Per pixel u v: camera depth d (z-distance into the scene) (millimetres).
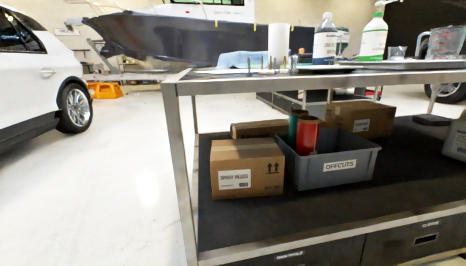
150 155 1986
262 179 822
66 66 2439
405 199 813
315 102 2722
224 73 691
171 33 5316
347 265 733
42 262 926
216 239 646
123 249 984
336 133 1161
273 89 464
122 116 3492
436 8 7841
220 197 828
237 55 1154
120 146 2218
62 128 2447
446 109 3541
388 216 725
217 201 821
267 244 623
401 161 1113
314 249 668
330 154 838
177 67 6258
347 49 10637
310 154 864
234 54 1173
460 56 1291
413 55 8824
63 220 1175
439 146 1295
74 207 1281
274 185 838
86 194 1407
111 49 6021
